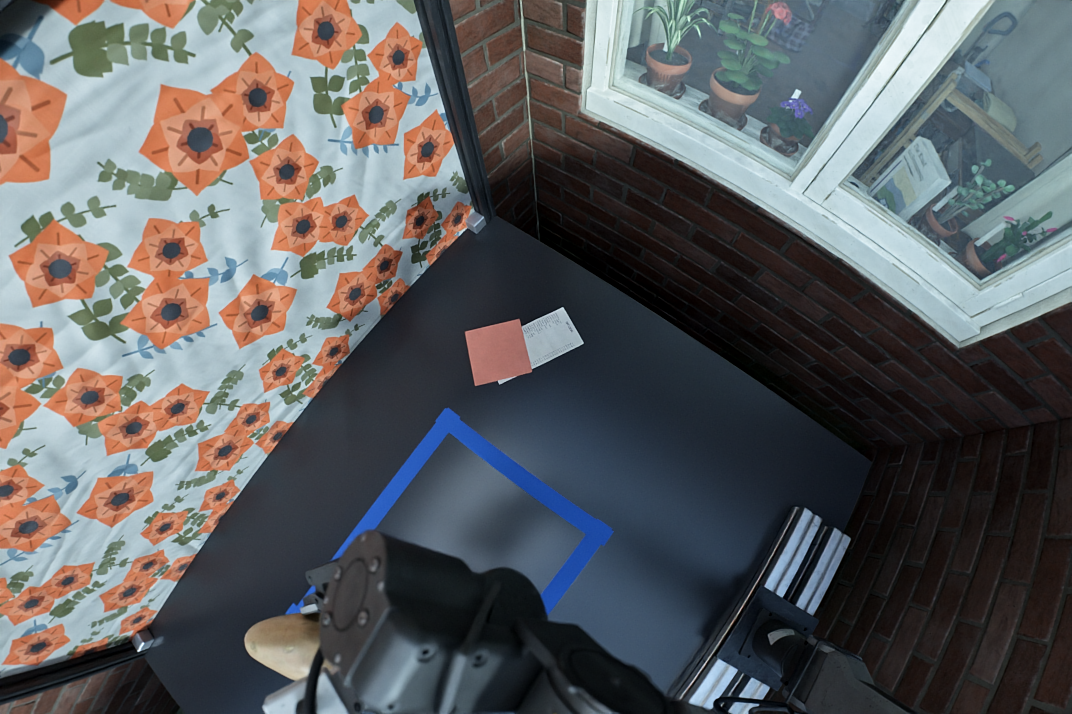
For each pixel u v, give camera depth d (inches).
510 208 49.66
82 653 12.00
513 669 4.85
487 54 28.90
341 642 4.37
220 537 20.11
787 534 20.01
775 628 16.47
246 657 17.31
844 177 25.54
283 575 19.58
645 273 52.33
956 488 30.06
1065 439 20.39
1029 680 12.77
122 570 13.97
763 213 31.43
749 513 21.54
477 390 24.31
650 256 48.23
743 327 47.52
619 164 38.12
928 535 30.06
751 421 23.65
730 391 24.38
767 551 20.65
